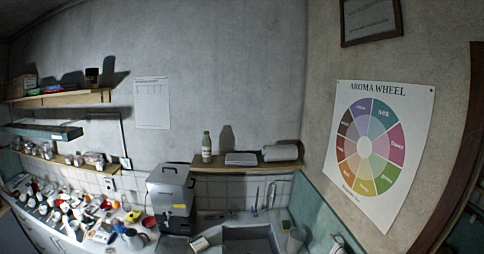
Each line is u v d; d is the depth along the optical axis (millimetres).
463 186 150
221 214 1235
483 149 132
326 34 799
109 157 1087
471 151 143
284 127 1165
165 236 935
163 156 1129
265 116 1133
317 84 942
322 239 753
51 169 1030
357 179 578
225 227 1129
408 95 355
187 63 1002
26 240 520
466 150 158
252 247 1110
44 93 702
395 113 411
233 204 1268
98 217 920
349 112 657
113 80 963
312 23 938
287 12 980
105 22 850
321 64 883
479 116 125
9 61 646
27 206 598
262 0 947
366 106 551
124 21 875
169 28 934
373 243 413
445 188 202
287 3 963
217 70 1033
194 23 945
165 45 958
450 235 606
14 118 824
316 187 910
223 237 1138
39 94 702
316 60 937
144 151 1106
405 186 344
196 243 874
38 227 570
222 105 1088
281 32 1011
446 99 226
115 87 977
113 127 1039
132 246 751
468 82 153
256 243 1151
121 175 1115
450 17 158
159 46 954
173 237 924
